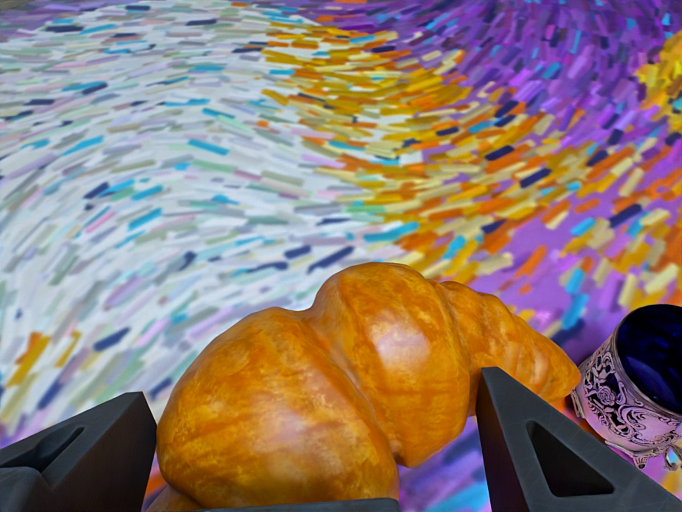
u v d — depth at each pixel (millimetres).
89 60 467
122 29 491
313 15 499
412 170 392
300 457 114
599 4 503
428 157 399
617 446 267
